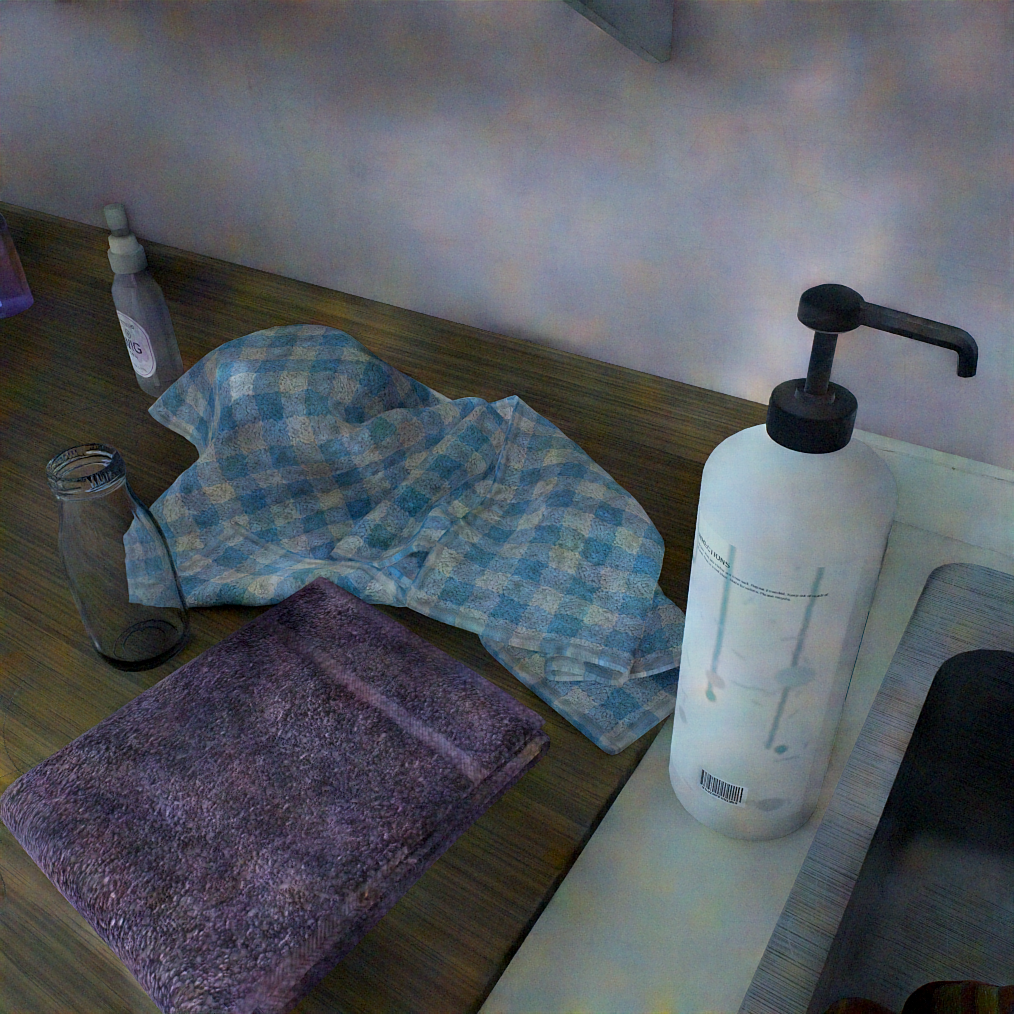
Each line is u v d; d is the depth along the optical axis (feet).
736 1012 1.402
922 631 2.013
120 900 1.456
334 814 1.569
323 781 1.623
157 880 1.480
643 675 1.918
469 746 1.682
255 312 3.281
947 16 1.786
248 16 2.707
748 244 2.236
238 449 2.244
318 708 1.755
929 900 2.215
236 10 2.719
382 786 1.612
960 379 2.127
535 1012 1.410
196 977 1.355
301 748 1.680
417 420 2.320
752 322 2.335
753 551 1.274
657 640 1.973
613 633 1.952
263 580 2.112
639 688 1.901
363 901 1.484
